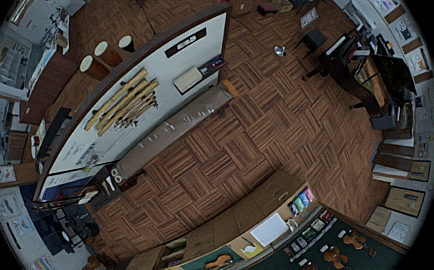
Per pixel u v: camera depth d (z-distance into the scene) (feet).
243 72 6.961
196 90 5.145
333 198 6.281
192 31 2.171
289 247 3.074
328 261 1.554
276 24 7.323
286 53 7.102
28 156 6.428
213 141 6.656
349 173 6.410
